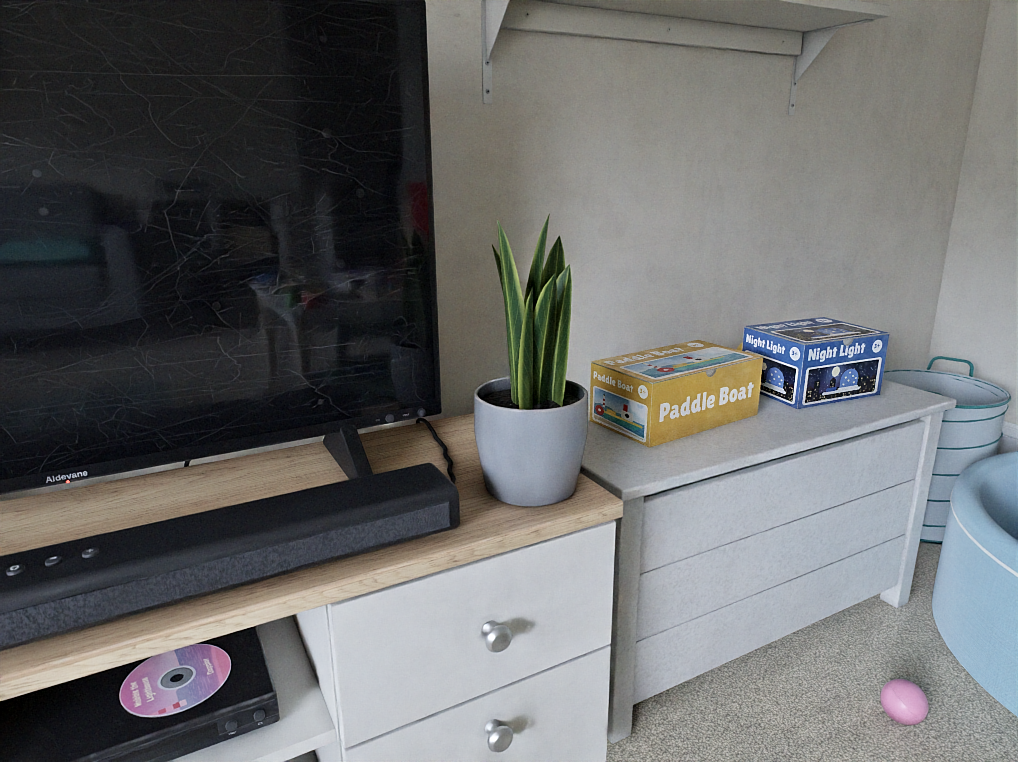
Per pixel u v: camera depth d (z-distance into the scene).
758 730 1.132
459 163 1.190
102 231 0.763
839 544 1.288
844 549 1.301
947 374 1.827
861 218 1.729
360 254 0.907
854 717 1.156
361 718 0.775
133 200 0.770
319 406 0.933
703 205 1.474
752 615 1.213
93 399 0.801
